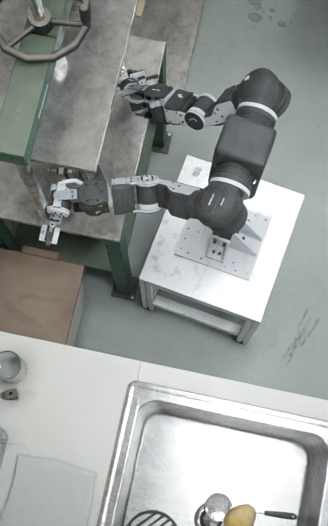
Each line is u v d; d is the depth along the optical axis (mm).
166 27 3250
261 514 2119
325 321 2955
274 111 1881
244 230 2491
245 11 3272
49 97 2006
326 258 3014
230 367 2915
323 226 3045
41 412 1990
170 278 2512
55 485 1943
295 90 3184
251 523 2061
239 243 2451
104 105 2000
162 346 2935
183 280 2511
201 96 2070
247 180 1813
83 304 2938
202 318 2820
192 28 3249
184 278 2512
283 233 2547
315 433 1972
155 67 2419
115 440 1972
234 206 1777
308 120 3152
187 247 2527
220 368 2914
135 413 1986
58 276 2547
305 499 2096
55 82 2016
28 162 1820
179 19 3259
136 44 2438
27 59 1778
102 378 2010
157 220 3054
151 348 2934
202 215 1792
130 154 2350
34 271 2552
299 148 3123
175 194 1865
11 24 2057
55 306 2523
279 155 3117
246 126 1806
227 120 1813
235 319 2959
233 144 1796
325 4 3278
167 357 2925
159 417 2183
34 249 2574
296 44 3234
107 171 2338
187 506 2125
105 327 2954
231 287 2504
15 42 1797
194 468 2149
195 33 3243
